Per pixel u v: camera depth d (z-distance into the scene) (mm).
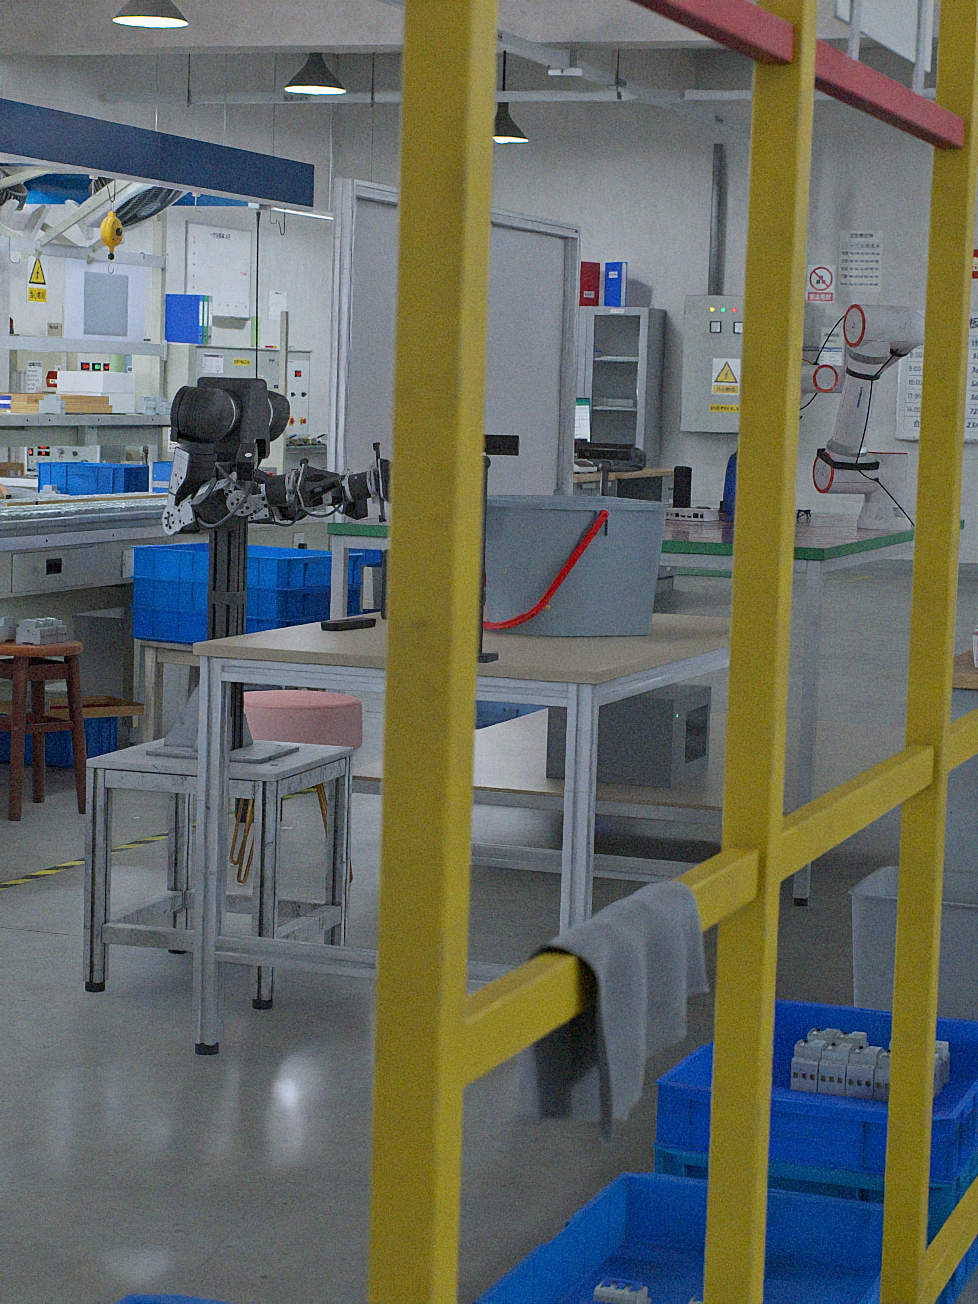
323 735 6694
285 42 14312
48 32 14781
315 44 14256
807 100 2126
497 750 7632
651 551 5381
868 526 7604
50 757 8613
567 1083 1801
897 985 2873
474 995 1614
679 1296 3478
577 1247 3503
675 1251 3657
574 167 19555
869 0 2385
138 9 12286
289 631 5260
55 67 16236
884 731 8346
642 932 1861
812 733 6646
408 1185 1502
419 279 1459
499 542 5353
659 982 1886
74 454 12492
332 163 20121
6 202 9528
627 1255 3634
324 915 5690
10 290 15903
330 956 4936
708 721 7333
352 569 8372
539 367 8528
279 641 5056
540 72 19588
